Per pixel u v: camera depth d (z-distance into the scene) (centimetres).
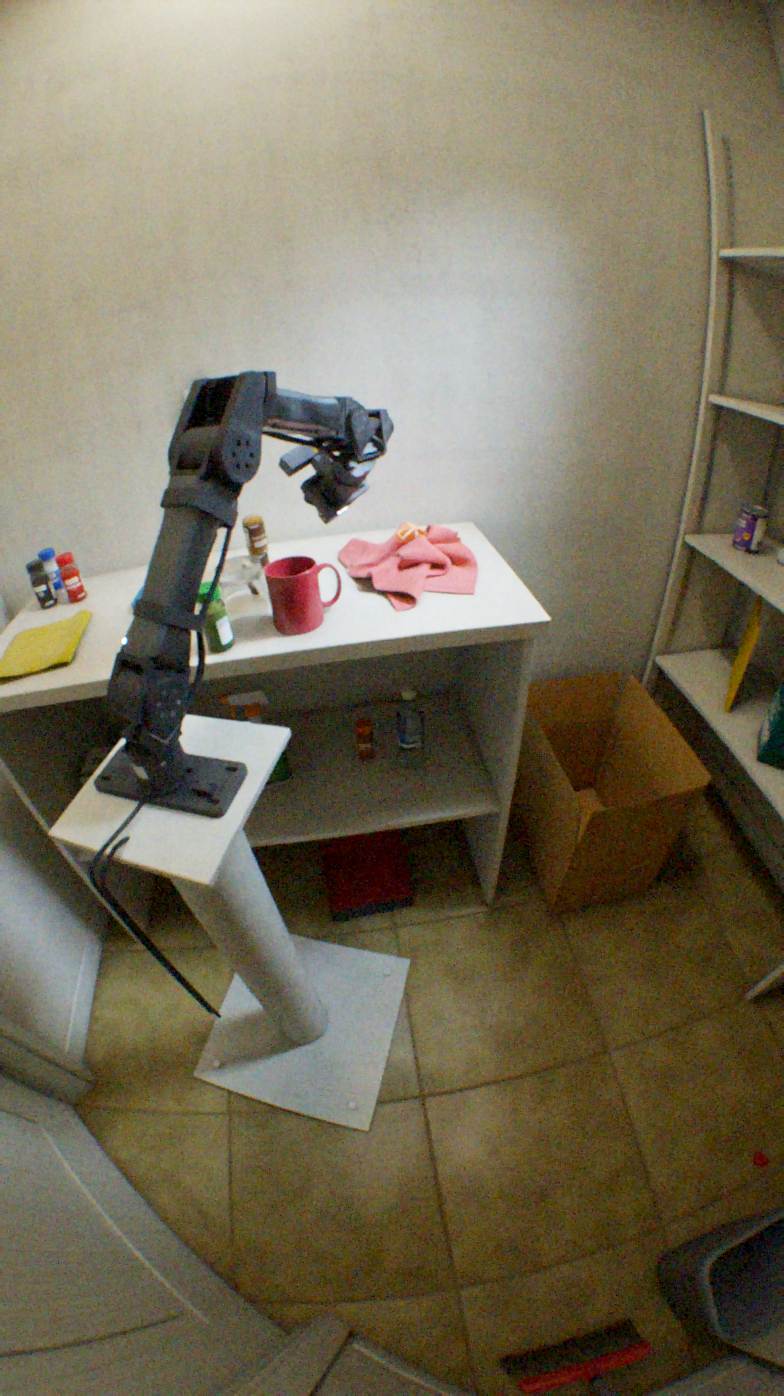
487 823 123.9
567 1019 107.1
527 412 97.8
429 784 116.2
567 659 140.5
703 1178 70.2
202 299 76.2
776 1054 88.0
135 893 130.4
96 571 106.3
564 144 61.1
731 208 64.5
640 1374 34.1
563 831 115.6
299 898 140.3
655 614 134.6
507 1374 42.0
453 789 114.5
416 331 85.6
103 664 75.5
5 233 57.2
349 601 84.6
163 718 48.9
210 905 63.3
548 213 71.3
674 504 114.1
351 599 85.2
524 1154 83.6
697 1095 86.1
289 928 132.9
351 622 79.1
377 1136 89.8
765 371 89.8
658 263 77.3
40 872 107.5
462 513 110.9
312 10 37.5
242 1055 104.2
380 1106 95.2
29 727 93.2
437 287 80.4
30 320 70.5
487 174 66.0
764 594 91.7
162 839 49.8
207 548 50.0
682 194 66.1
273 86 50.1
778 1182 62.7
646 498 112.6
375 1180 81.9
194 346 81.6
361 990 117.0
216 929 67.8
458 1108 93.6
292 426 56.6
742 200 62.9
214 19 35.6
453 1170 82.6
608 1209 70.4
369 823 108.6
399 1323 55.2
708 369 90.2
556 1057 100.2
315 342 84.8
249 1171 83.2
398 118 57.5
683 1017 102.0
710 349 87.2
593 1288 56.1
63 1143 69.7
